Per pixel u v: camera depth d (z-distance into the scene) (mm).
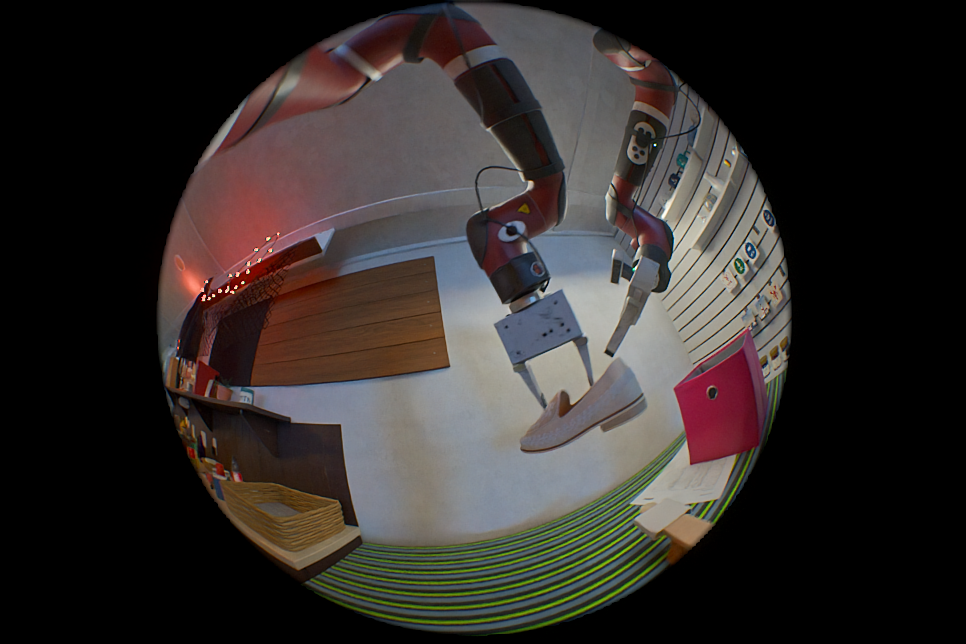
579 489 496
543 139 203
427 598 102
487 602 93
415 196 847
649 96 110
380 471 534
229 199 373
